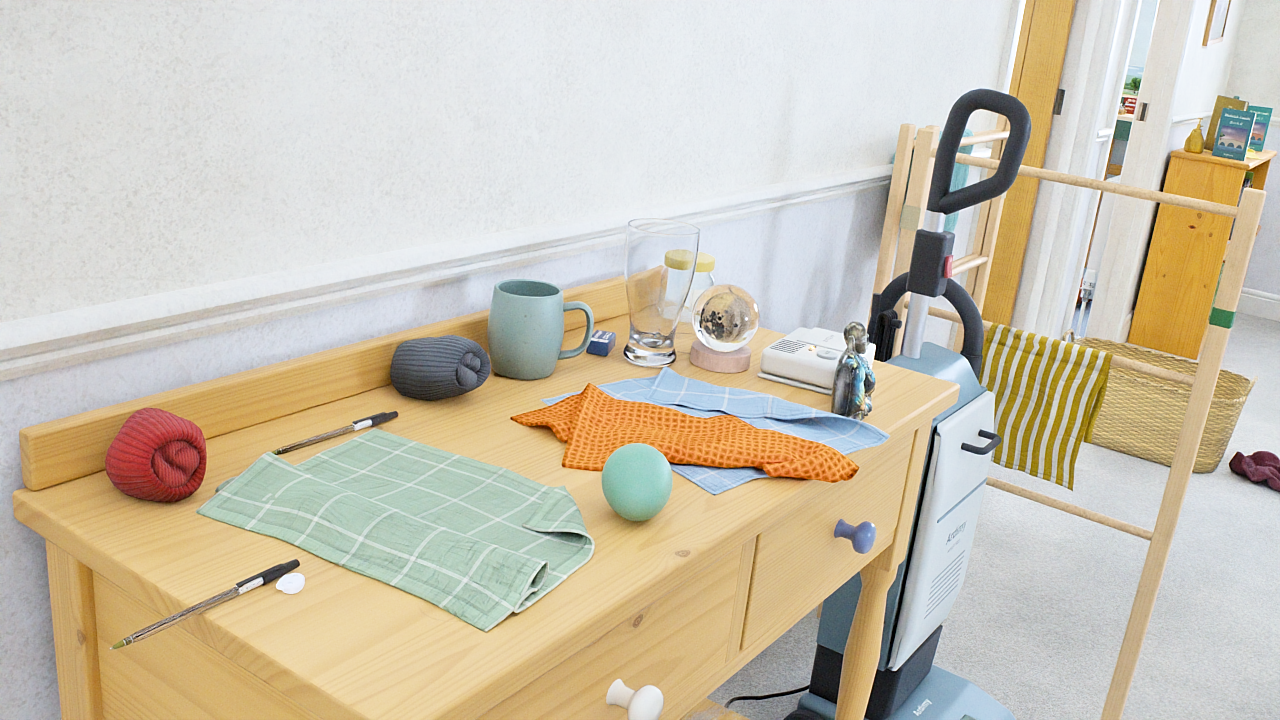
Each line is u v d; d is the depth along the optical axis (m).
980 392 1.876
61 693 0.959
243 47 0.984
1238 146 4.392
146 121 0.927
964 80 2.431
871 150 2.127
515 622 0.791
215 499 0.904
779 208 1.873
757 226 1.839
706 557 0.933
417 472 0.999
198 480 0.896
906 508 1.408
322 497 0.895
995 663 2.297
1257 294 5.425
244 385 1.035
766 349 1.325
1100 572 2.724
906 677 1.904
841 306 2.204
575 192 1.426
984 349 2.043
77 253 0.908
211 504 0.897
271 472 0.933
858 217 2.159
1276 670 2.366
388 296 1.209
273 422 1.071
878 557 1.429
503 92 1.270
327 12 1.046
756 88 1.721
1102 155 3.592
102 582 0.898
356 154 1.121
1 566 0.923
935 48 2.253
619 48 1.421
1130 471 3.365
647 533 0.937
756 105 1.735
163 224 0.966
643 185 1.544
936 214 1.754
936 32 2.236
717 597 1.025
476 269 1.295
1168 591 2.663
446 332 1.242
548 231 1.371
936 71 2.288
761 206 1.808
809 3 1.786
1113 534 2.935
